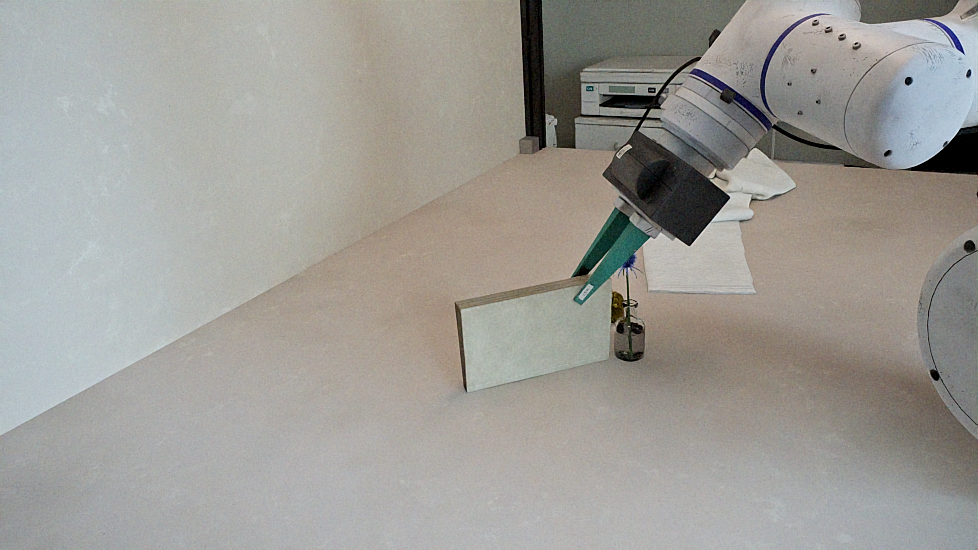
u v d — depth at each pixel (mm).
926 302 458
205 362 868
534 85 1693
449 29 1391
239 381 821
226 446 707
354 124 1181
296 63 1046
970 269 423
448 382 791
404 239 1227
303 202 1101
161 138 867
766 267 1023
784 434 669
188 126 899
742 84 660
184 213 912
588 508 595
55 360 791
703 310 912
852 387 733
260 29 978
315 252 1142
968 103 540
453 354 848
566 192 1420
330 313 973
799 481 609
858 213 1204
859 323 855
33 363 770
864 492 591
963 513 563
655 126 2097
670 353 818
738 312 901
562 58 2593
